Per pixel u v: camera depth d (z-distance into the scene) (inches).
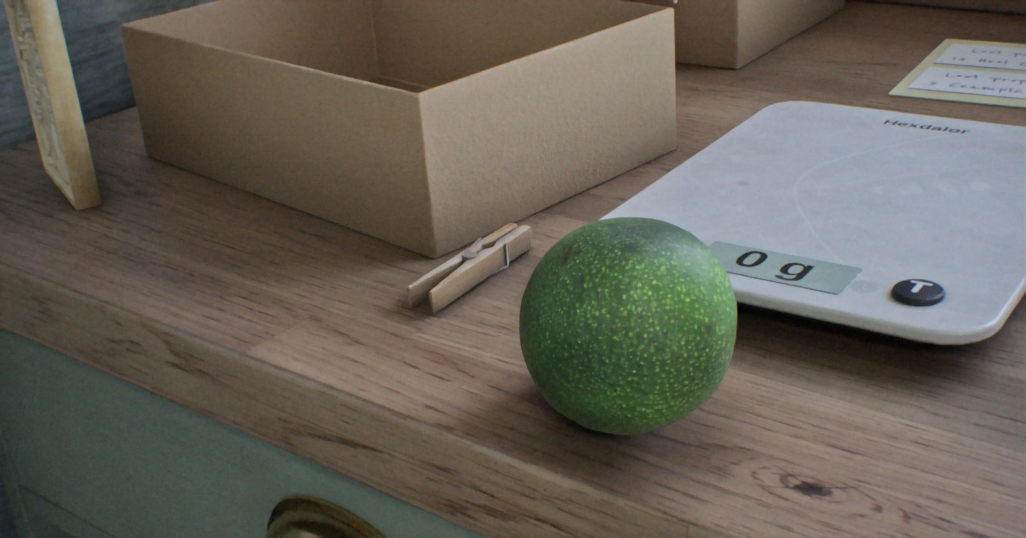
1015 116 26.14
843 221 20.05
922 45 31.41
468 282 20.13
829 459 15.29
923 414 16.06
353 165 22.18
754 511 14.45
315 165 23.03
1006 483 14.61
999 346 17.50
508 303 19.78
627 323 13.68
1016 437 15.45
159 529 26.30
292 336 19.25
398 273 21.09
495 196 22.16
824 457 15.34
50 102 24.08
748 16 30.46
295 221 23.54
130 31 26.12
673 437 15.97
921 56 30.55
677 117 27.58
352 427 17.71
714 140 26.05
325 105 22.13
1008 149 22.46
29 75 25.83
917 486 14.67
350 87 21.42
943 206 20.33
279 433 18.97
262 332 19.44
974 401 16.26
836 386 16.83
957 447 15.34
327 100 22.03
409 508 20.37
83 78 30.96
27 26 24.45
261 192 24.72
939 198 20.64
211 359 19.38
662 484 15.05
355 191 22.42
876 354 17.53
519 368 17.86
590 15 25.93
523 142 22.32
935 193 20.84
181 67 25.18
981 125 23.70
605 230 14.29
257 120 23.88
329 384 17.85
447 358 18.27
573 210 23.10
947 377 16.85
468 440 16.30
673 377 13.94
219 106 24.68
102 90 31.45
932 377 16.87
